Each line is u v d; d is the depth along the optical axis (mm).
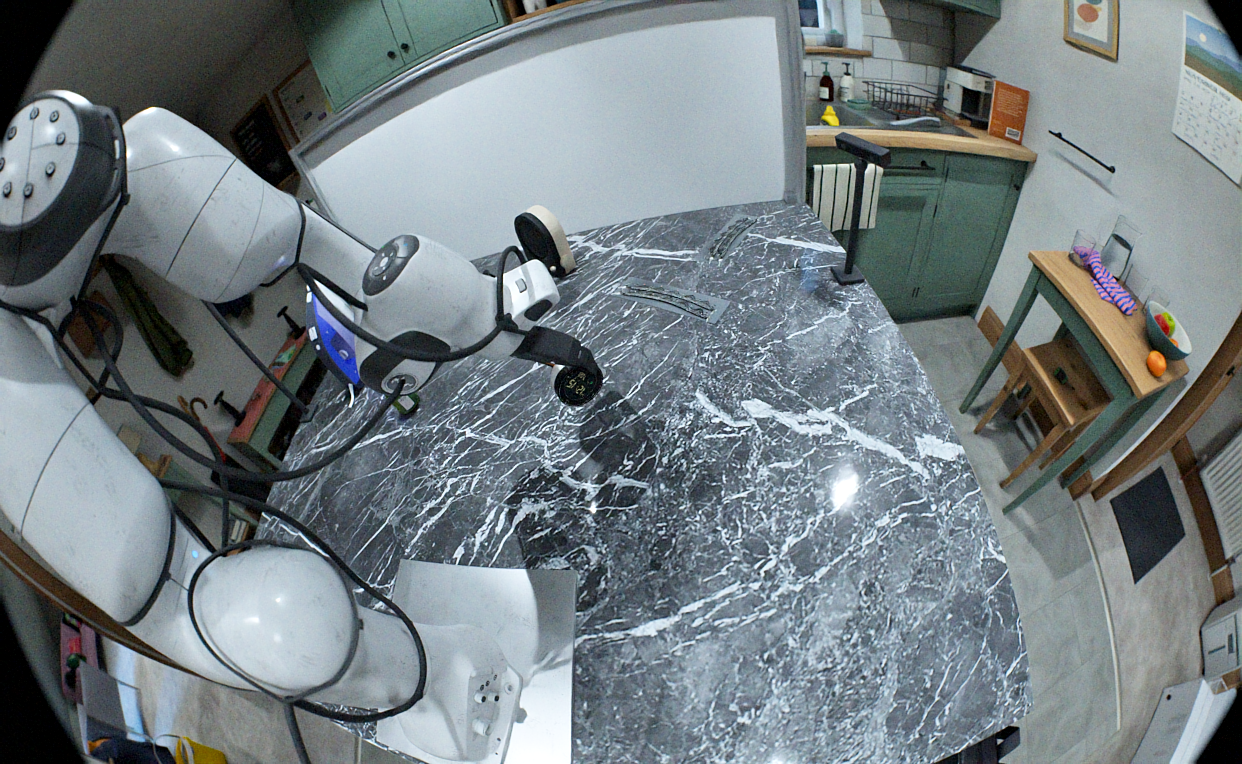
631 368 714
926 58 1028
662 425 619
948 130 925
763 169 979
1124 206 446
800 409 583
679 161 970
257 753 545
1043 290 676
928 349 1424
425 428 721
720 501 515
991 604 306
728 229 976
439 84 750
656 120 881
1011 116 775
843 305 712
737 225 976
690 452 576
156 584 80
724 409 614
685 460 569
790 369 638
